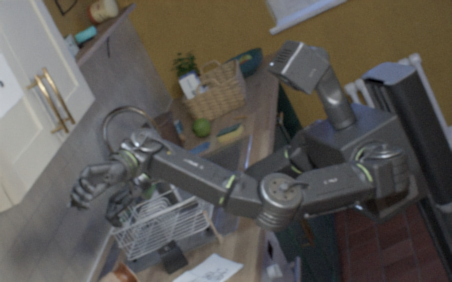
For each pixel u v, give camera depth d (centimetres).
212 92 399.9
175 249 262.5
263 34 469.3
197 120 382.2
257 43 471.1
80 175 178.3
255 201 185.7
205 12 468.3
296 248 327.0
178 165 186.7
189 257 268.9
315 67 213.8
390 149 202.7
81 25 397.1
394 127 213.2
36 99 231.1
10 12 240.3
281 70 212.8
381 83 235.9
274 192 186.2
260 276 241.6
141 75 449.2
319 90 219.8
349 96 475.7
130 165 183.2
